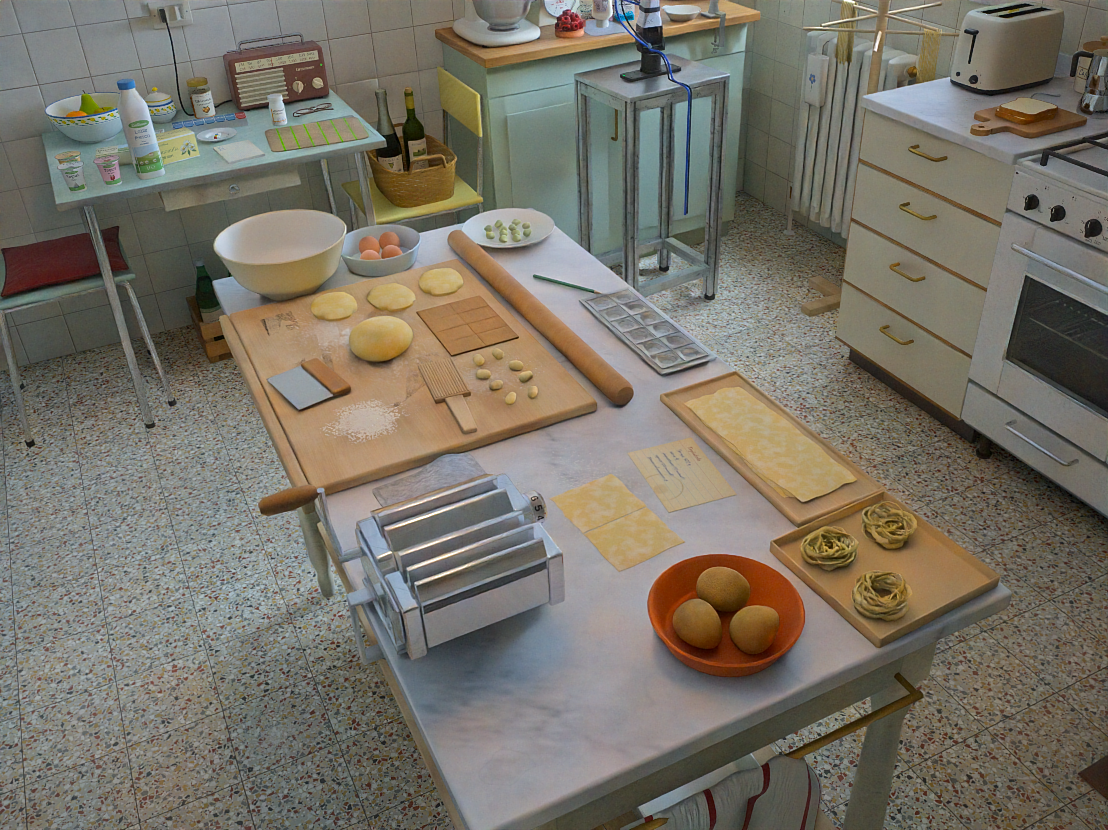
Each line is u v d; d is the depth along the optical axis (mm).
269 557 2607
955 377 2771
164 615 2449
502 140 3404
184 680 2278
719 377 1659
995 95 2725
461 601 1116
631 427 1570
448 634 1133
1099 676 2186
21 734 2171
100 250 2797
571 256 2079
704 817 1175
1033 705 2130
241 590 2510
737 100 3749
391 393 1641
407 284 1960
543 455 1520
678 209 3871
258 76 3180
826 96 3586
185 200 2820
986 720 2103
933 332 2799
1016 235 2425
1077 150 2430
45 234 3287
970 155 2509
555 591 1177
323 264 1899
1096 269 2252
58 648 2374
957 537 2567
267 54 3167
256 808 1999
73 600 2505
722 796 1183
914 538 1332
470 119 3260
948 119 2584
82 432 3114
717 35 3574
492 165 3441
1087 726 2081
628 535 1361
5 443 3081
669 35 3433
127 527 2729
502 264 2061
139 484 2885
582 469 1487
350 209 3531
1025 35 2657
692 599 1193
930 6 3111
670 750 1081
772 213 4264
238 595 2496
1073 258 2298
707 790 1189
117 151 2842
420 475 1479
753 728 1231
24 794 2047
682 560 1261
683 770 1207
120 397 3271
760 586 1250
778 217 4228
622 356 1746
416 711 1135
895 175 2760
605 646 1202
